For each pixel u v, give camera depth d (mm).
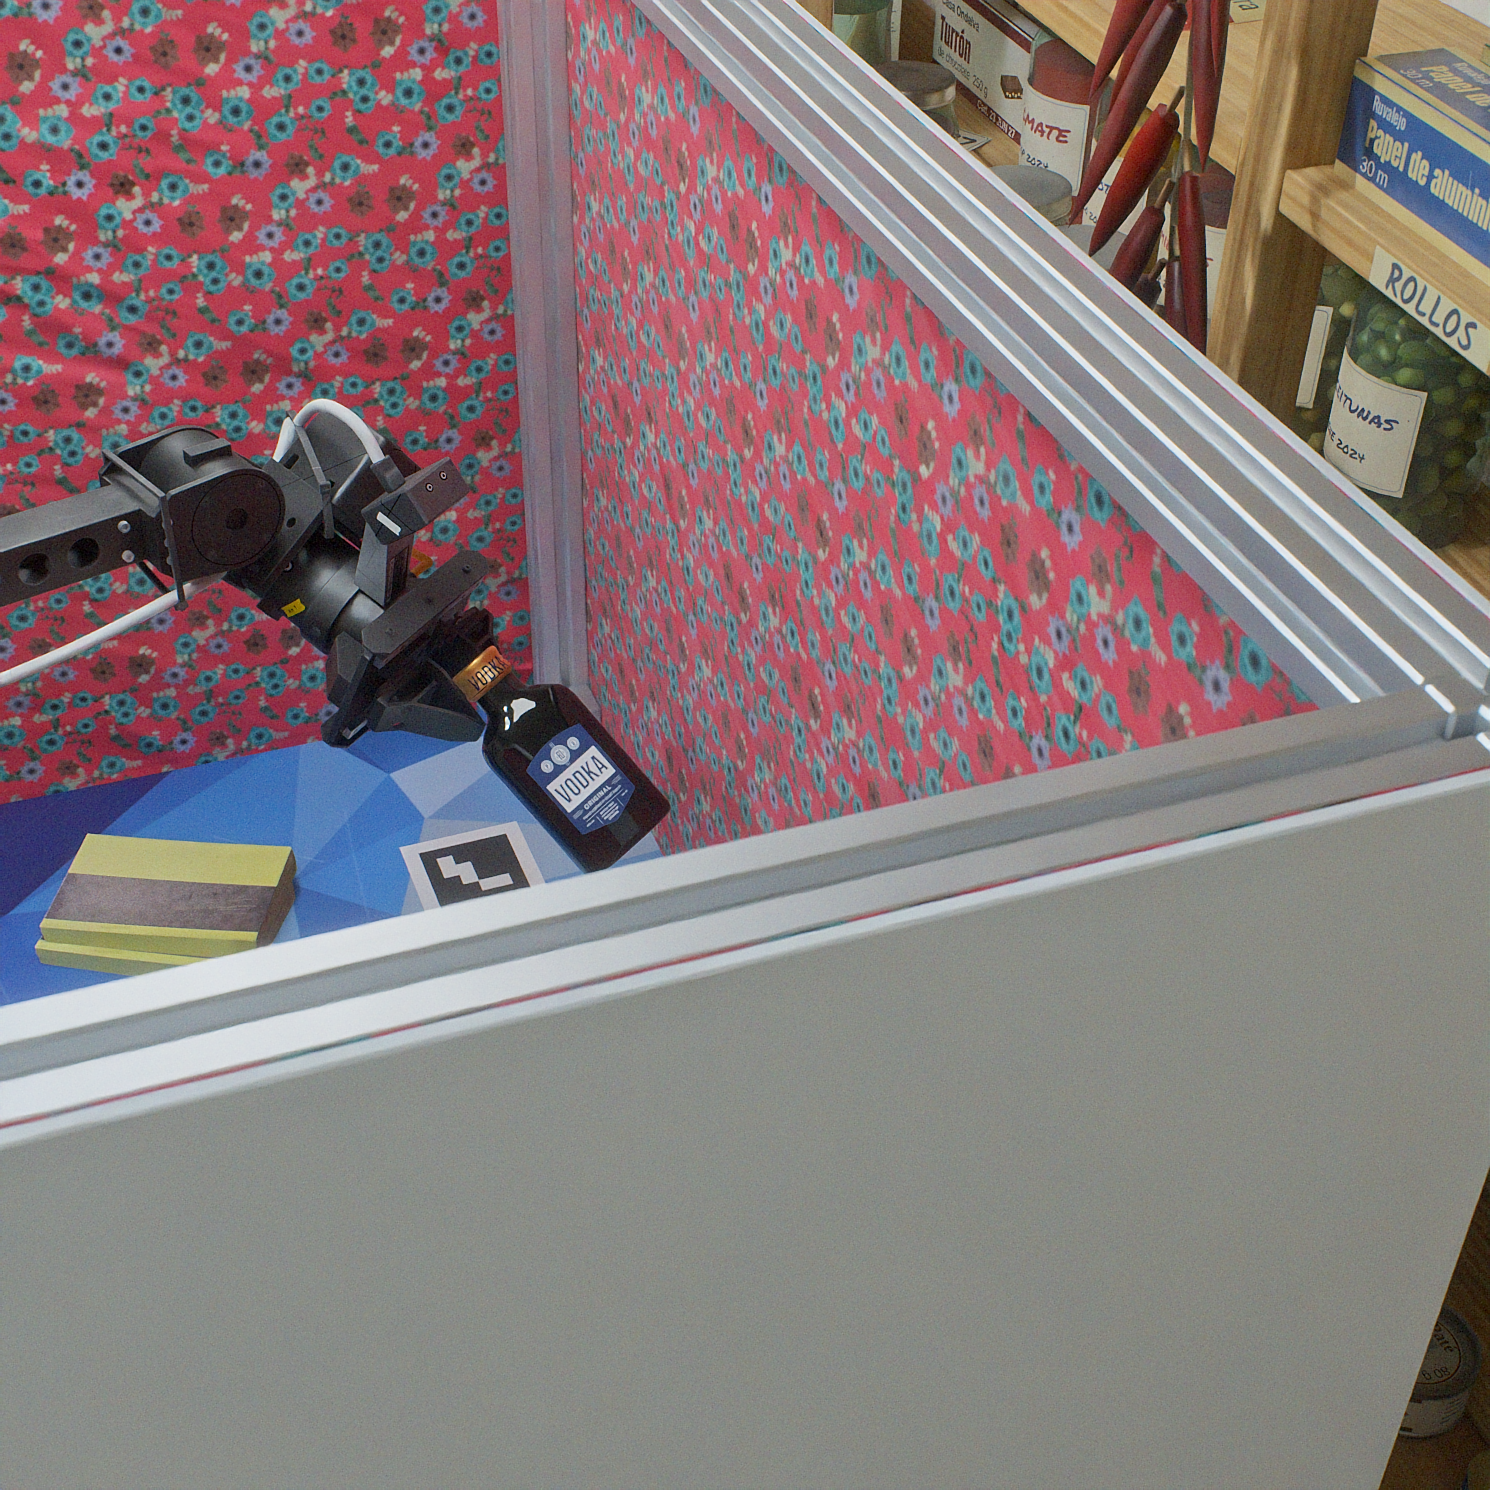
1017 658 975
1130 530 848
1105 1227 642
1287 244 950
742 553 1338
